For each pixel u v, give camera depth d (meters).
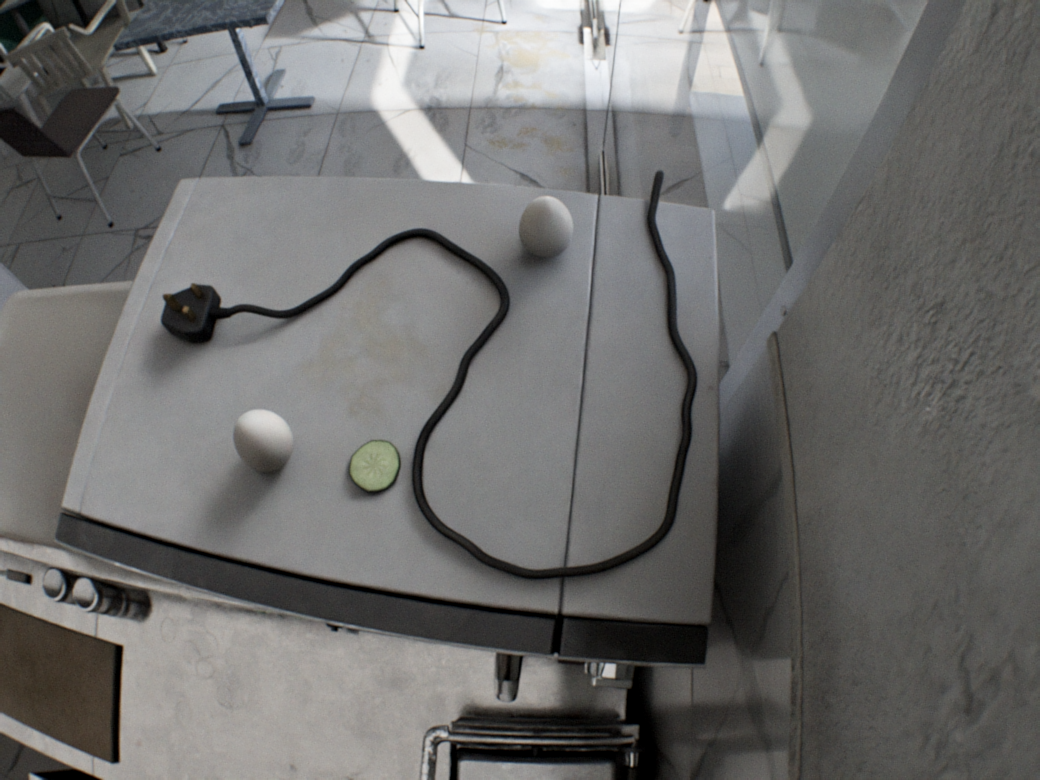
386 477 0.444
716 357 0.489
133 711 0.900
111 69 2.940
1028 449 0.179
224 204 0.556
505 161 2.490
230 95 2.730
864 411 0.319
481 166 2.479
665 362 0.487
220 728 0.905
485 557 0.420
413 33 2.878
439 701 0.947
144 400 0.472
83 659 0.918
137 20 1.926
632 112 2.620
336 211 0.548
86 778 1.030
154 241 0.540
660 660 0.399
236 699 0.930
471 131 2.564
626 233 0.536
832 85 0.959
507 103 2.637
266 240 0.536
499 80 2.705
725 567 0.564
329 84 2.723
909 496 0.265
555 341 0.494
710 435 0.463
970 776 0.171
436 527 0.429
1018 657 0.165
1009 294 0.192
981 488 0.207
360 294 0.512
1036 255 0.174
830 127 0.988
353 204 0.551
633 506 0.442
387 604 0.414
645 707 0.889
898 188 0.275
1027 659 0.159
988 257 0.205
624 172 2.470
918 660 0.234
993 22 0.174
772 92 1.266
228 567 0.421
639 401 0.474
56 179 2.567
